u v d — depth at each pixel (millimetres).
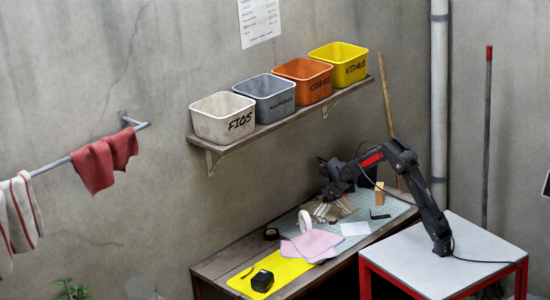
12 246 2738
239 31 3286
